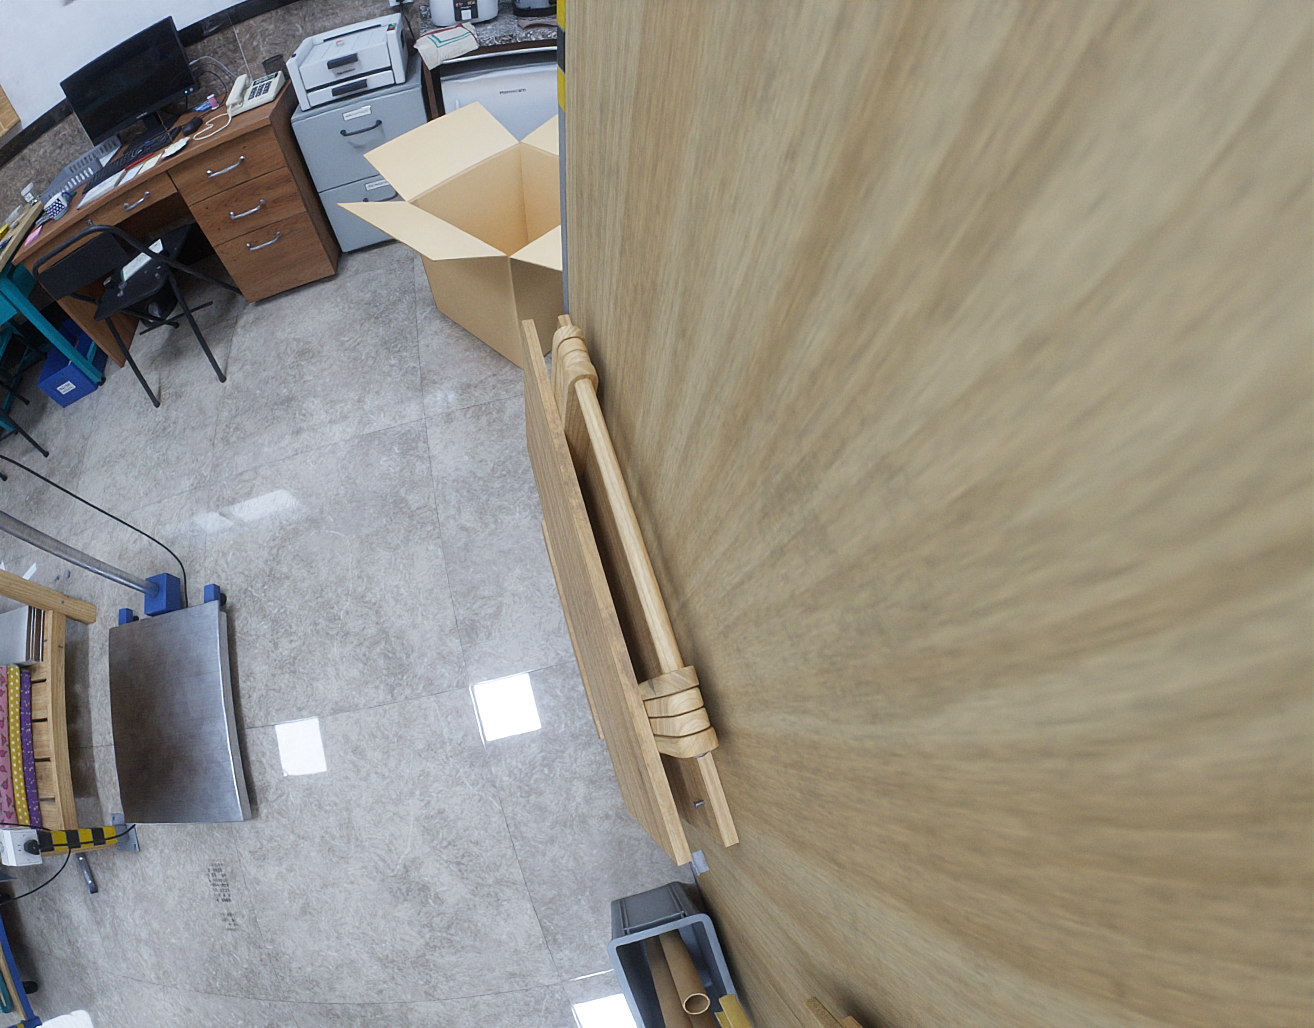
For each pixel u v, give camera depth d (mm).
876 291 137
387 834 976
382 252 1720
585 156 417
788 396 210
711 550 368
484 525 1307
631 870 994
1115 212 57
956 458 125
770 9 121
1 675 666
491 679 1154
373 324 1563
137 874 782
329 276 1656
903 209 114
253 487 1297
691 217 249
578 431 681
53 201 762
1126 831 70
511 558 1277
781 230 175
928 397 130
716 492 329
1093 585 85
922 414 134
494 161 1312
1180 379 55
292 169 1183
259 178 1131
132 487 1256
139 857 807
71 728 908
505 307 1278
